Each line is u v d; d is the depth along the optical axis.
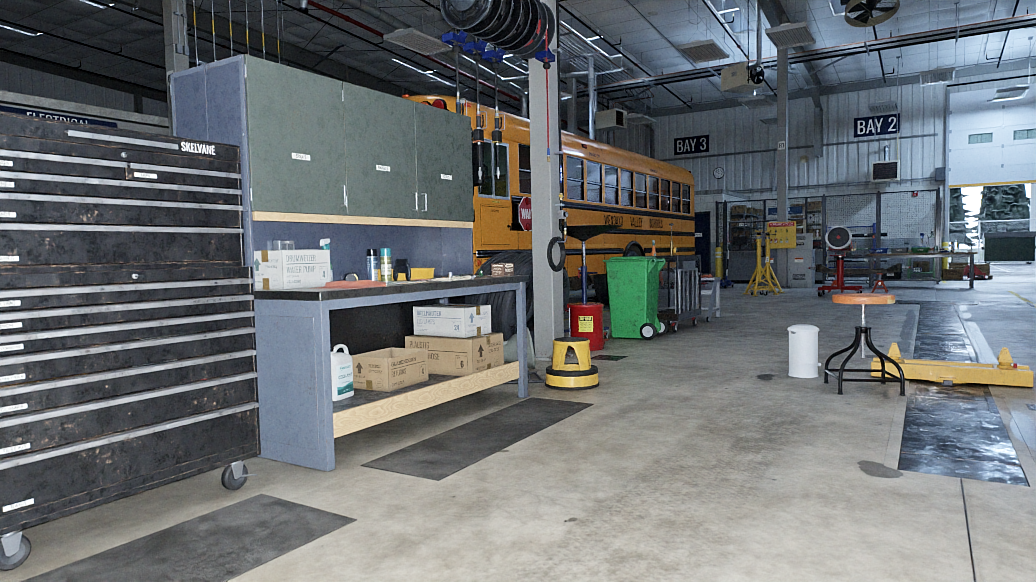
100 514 2.728
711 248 20.719
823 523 2.476
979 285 16.157
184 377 2.700
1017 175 19.646
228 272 2.867
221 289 2.837
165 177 2.653
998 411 4.061
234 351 2.896
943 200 20.697
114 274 2.466
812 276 16.762
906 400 4.402
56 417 2.305
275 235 3.819
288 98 3.518
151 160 2.606
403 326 4.742
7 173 2.173
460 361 4.449
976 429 3.679
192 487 3.028
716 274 19.541
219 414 2.802
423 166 4.462
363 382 4.082
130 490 2.524
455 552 2.305
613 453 3.393
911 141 21.058
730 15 16.742
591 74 17.642
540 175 6.347
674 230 14.517
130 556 2.319
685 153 24.771
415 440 3.715
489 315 4.711
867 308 10.905
